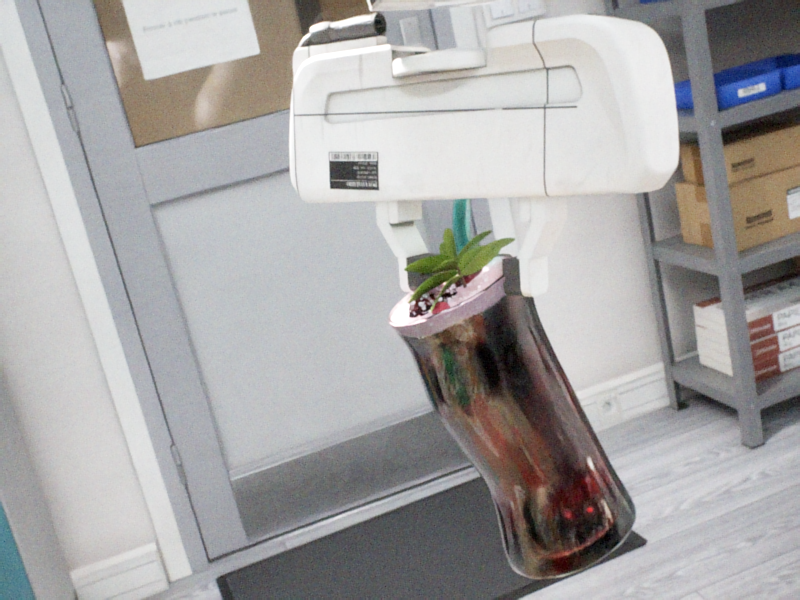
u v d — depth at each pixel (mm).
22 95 2057
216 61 2199
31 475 2105
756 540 1968
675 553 1989
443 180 465
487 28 2353
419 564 2158
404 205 498
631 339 2631
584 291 2562
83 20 2082
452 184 462
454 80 456
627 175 409
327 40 512
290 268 2329
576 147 422
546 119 428
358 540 2321
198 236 2250
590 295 2569
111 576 2268
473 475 2521
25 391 2178
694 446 2402
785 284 2525
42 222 2126
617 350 2624
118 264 2245
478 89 449
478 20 2343
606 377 2629
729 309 2245
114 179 2159
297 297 2347
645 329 2639
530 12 2368
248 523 2392
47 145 2090
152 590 2302
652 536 2066
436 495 2456
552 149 429
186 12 2161
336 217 2341
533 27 414
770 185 2278
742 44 2574
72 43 2084
